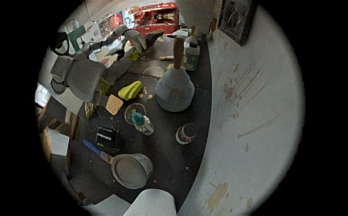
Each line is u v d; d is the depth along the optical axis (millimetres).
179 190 141
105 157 162
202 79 334
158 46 501
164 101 225
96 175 124
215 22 240
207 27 484
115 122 236
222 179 73
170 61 393
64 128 829
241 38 79
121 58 404
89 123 222
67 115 1046
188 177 164
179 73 183
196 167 179
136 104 270
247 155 55
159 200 87
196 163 185
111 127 226
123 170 111
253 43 57
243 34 69
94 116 239
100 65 110
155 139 219
